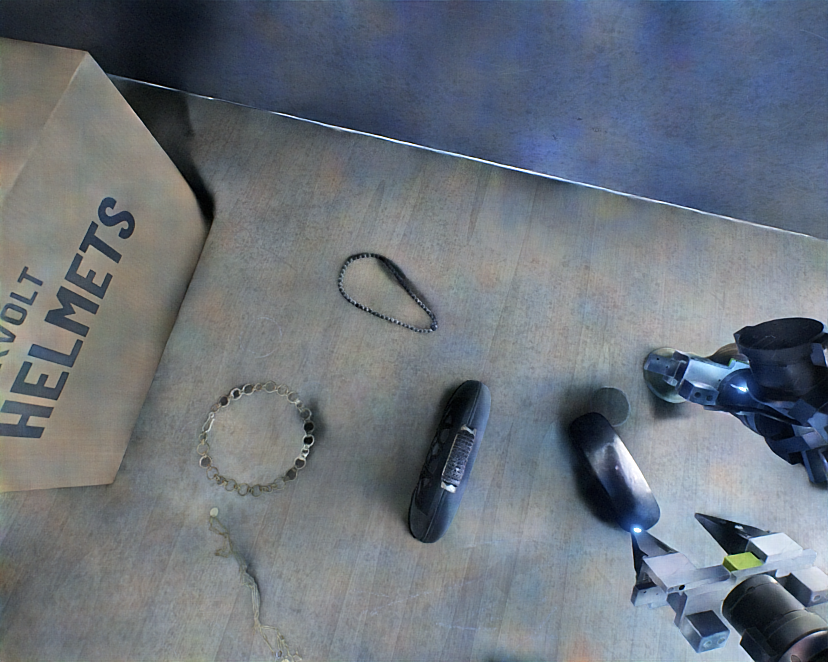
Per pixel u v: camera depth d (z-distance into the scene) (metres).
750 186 0.652
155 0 0.617
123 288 0.526
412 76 0.624
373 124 0.736
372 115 0.717
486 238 0.704
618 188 0.727
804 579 0.385
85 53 0.419
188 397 0.613
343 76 0.657
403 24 0.554
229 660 0.517
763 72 0.495
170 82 0.769
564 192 0.735
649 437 0.610
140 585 0.539
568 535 0.568
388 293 0.670
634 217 0.722
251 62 0.678
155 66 0.741
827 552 0.569
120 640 0.521
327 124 0.793
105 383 0.526
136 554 0.550
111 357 0.528
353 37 0.590
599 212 0.724
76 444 0.498
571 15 0.492
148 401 0.610
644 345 0.652
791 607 0.356
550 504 0.579
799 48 0.463
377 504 0.574
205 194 0.718
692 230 0.717
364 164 0.743
